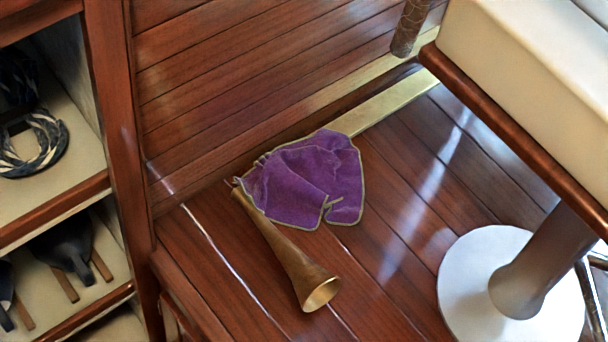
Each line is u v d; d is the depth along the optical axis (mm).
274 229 1101
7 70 994
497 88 613
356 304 1086
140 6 744
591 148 552
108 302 1155
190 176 1100
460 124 1319
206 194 1161
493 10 574
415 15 605
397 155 1258
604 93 537
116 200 917
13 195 881
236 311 1054
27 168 864
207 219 1135
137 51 796
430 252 1156
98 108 753
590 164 561
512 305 1065
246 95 1036
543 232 943
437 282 1120
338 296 1090
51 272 1194
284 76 1070
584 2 600
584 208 585
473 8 590
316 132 1235
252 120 1104
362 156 1247
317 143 1215
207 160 1100
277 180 1149
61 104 973
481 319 1080
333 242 1143
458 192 1231
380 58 1251
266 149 1212
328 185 1169
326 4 997
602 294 1152
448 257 1144
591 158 557
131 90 759
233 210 1151
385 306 1091
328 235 1149
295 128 1228
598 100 532
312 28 1021
